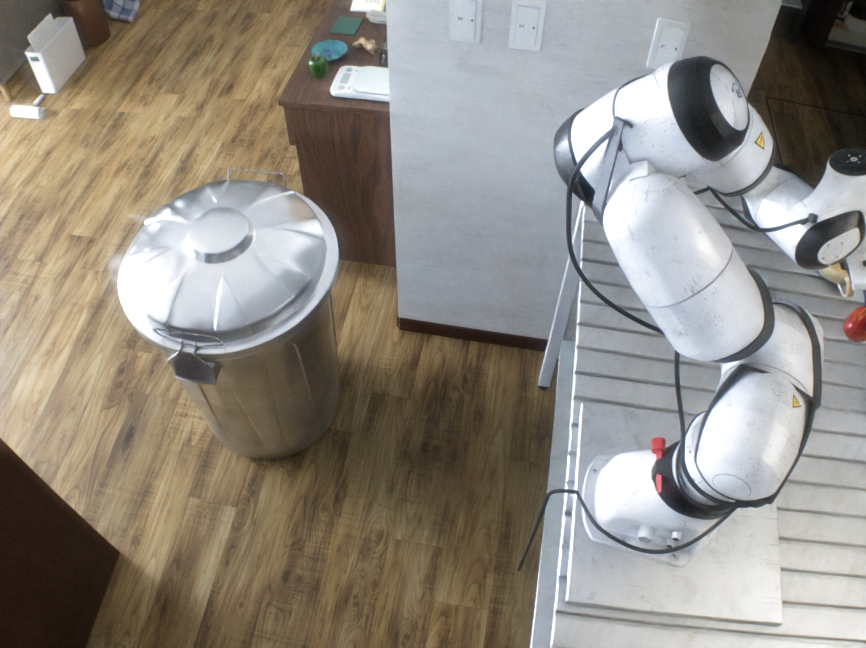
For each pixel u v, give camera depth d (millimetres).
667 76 642
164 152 2902
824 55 3490
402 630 1798
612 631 949
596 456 1093
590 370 1209
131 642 1747
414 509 2003
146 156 2888
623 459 1014
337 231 2307
